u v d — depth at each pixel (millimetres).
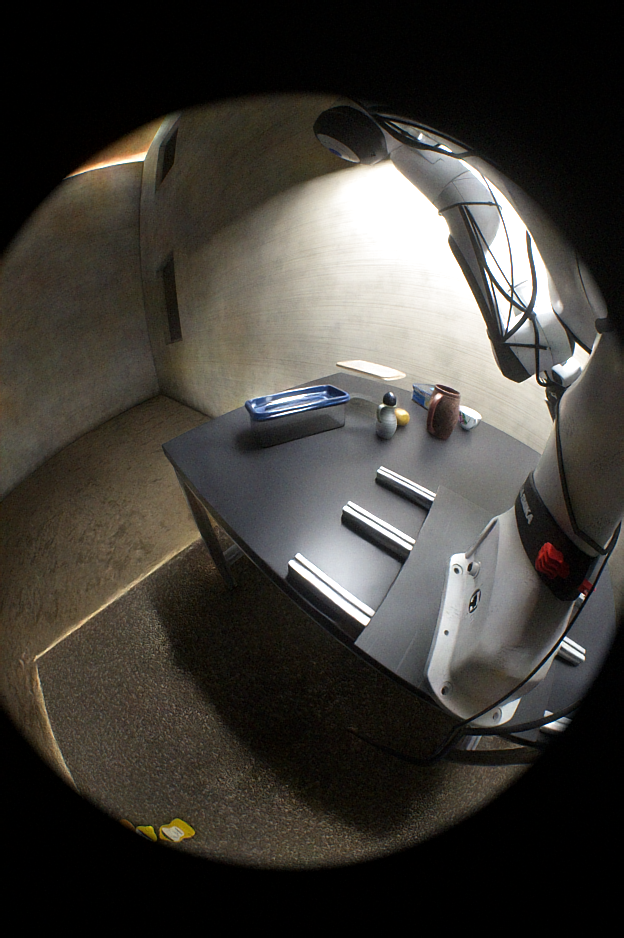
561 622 51
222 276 1337
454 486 359
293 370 1366
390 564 259
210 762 369
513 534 124
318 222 686
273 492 378
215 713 542
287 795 278
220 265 1282
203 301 1662
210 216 1013
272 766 383
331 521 323
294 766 383
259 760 401
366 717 513
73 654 548
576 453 55
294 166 467
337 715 538
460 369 673
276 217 782
